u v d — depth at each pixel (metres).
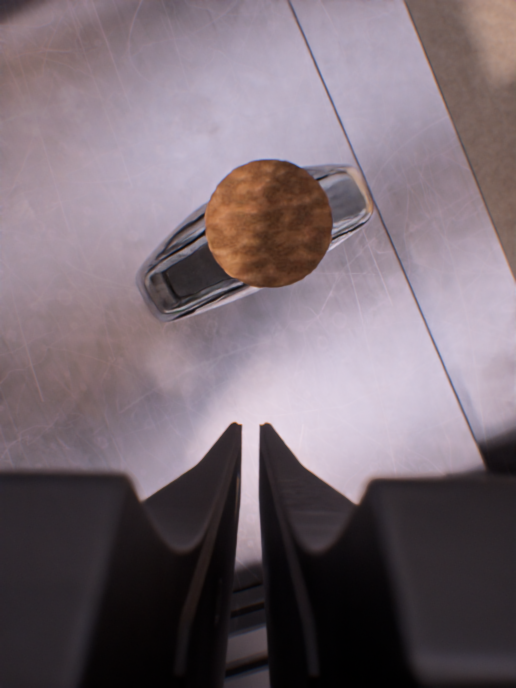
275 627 0.092
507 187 1.206
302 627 0.055
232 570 0.119
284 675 0.077
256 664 0.325
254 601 0.343
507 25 1.168
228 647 0.318
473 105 1.182
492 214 1.211
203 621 0.065
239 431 0.132
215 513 0.081
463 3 1.158
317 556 0.051
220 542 0.083
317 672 0.051
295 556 0.068
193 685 0.059
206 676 0.073
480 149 1.194
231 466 0.104
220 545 0.083
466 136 1.189
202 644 0.065
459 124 1.185
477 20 1.163
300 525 0.074
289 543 0.072
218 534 0.079
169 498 0.086
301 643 0.056
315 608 0.053
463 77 1.175
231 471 0.101
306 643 0.053
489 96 1.182
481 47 1.170
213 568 0.074
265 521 0.111
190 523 0.074
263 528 0.119
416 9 1.153
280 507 0.084
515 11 1.166
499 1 1.162
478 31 1.166
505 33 1.170
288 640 0.070
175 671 0.051
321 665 0.050
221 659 0.101
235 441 0.122
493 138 1.193
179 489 0.090
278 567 0.082
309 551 0.057
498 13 1.164
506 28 1.169
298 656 0.059
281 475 0.098
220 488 0.091
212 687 0.084
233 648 0.319
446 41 1.164
